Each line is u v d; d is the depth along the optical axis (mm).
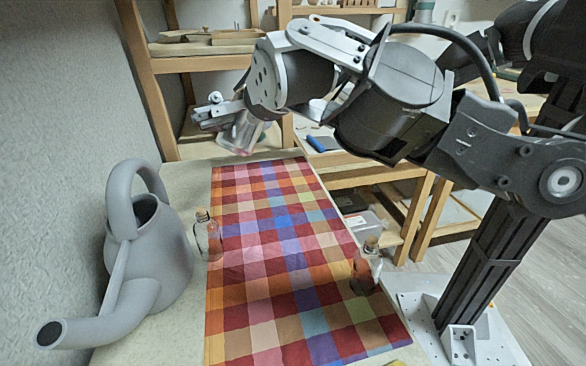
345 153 905
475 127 183
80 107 400
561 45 340
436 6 1393
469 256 571
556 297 1280
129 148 558
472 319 621
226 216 525
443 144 188
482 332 649
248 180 636
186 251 390
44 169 308
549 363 1044
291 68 194
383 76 183
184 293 385
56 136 337
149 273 321
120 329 247
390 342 325
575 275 1383
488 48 465
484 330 644
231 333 336
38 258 281
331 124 246
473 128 184
